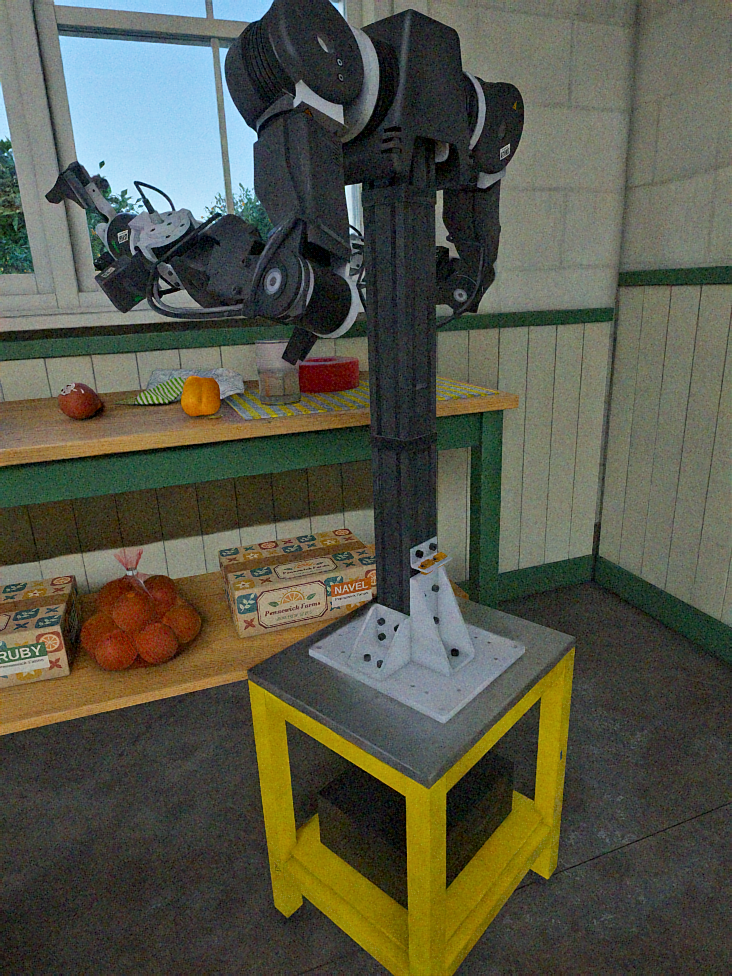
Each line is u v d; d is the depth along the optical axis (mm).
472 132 725
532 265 1716
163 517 1548
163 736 1437
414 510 808
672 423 1695
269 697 843
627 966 908
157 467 973
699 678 1567
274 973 920
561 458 1921
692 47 1481
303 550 1382
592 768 1291
